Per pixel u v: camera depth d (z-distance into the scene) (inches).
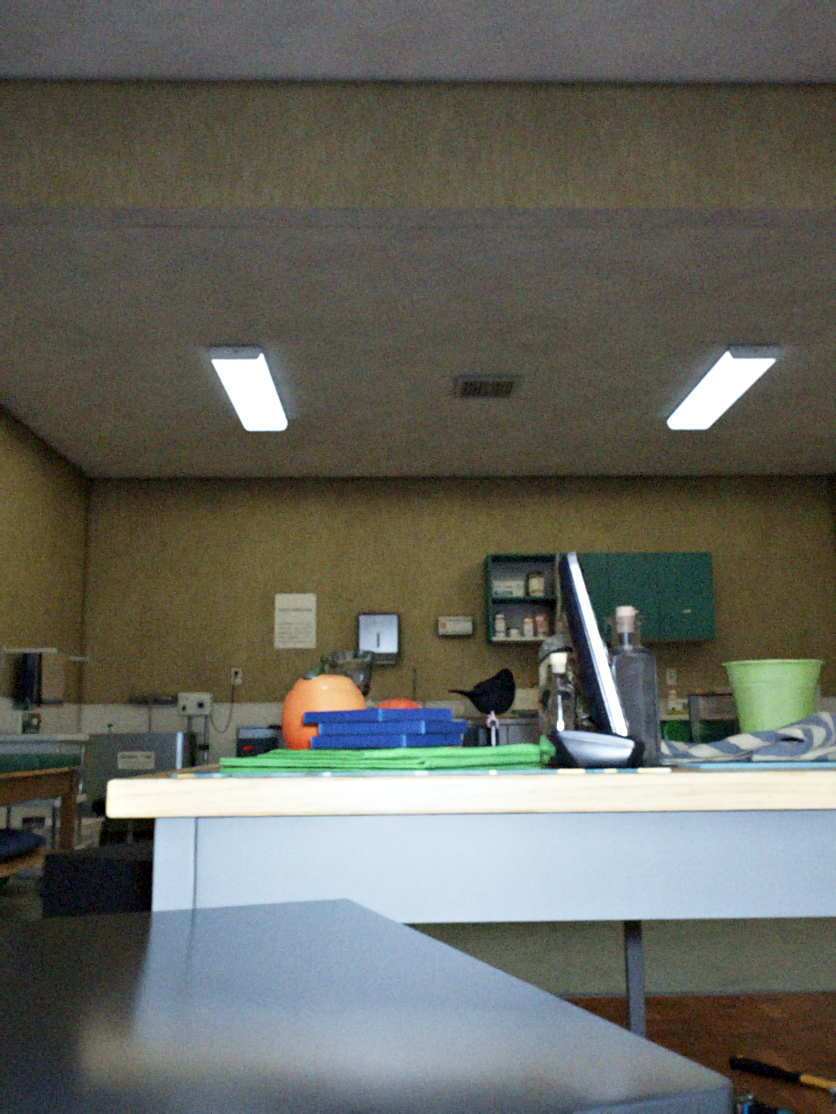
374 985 20.17
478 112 143.21
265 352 209.68
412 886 32.49
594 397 240.02
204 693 285.91
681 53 138.47
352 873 32.51
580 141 142.84
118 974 21.34
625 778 31.77
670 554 297.03
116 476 307.99
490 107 143.38
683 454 290.21
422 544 308.95
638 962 84.97
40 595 267.50
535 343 206.37
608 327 198.61
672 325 197.96
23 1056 15.90
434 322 195.31
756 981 133.05
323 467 300.16
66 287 178.45
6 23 131.28
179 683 300.41
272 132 141.98
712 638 294.63
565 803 31.60
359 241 162.94
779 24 132.99
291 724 49.70
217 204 140.03
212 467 298.85
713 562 310.11
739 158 142.98
